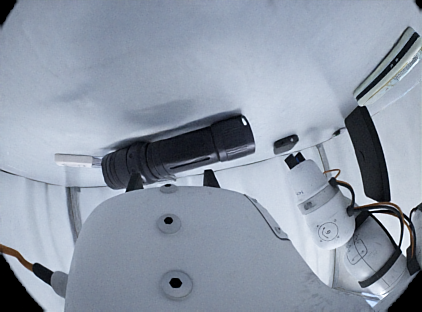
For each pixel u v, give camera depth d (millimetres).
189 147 85
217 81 60
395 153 198
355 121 156
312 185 165
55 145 60
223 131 85
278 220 431
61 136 55
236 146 84
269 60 51
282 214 433
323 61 52
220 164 312
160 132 95
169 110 72
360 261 58
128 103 57
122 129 76
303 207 167
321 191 150
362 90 75
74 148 76
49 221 135
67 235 176
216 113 88
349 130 188
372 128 117
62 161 73
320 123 178
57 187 215
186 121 89
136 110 64
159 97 60
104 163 85
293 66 56
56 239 131
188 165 88
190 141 87
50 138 51
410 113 119
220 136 84
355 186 379
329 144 533
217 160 90
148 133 91
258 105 89
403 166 155
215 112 87
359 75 63
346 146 435
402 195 137
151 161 85
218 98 73
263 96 80
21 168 57
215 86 63
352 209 108
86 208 292
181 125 93
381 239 54
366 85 68
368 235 78
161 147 87
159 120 79
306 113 123
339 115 162
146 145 91
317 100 98
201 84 59
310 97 91
